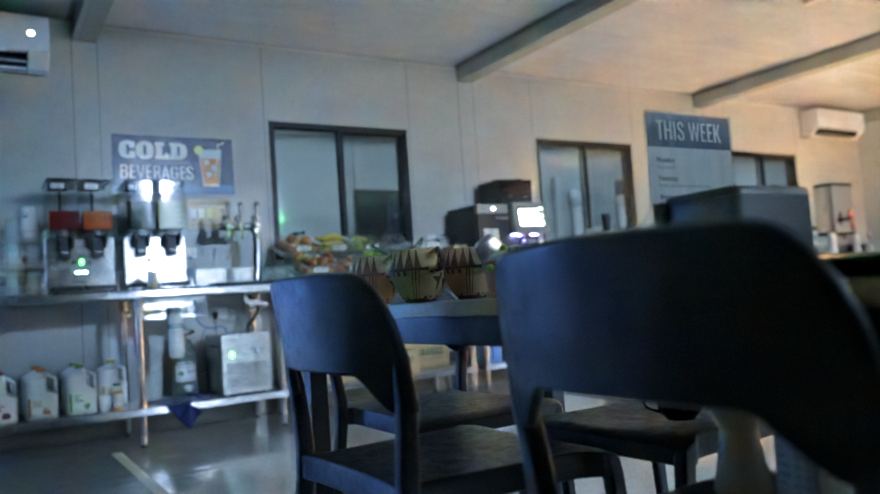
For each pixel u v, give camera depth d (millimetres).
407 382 1124
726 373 651
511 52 5814
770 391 627
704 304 655
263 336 4841
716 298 646
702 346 663
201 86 5329
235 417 5246
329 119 5820
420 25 5452
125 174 5008
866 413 582
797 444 619
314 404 1832
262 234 5464
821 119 8845
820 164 9154
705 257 647
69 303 4659
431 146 6281
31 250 4689
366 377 1170
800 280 599
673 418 1588
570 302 786
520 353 915
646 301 700
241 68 5492
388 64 6136
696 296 659
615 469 1342
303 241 5287
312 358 1281
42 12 4772
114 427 4842
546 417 1727
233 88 5448
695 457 1373
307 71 5760
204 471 3582
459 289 1671
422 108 6268
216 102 5374
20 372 4600
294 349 1348
